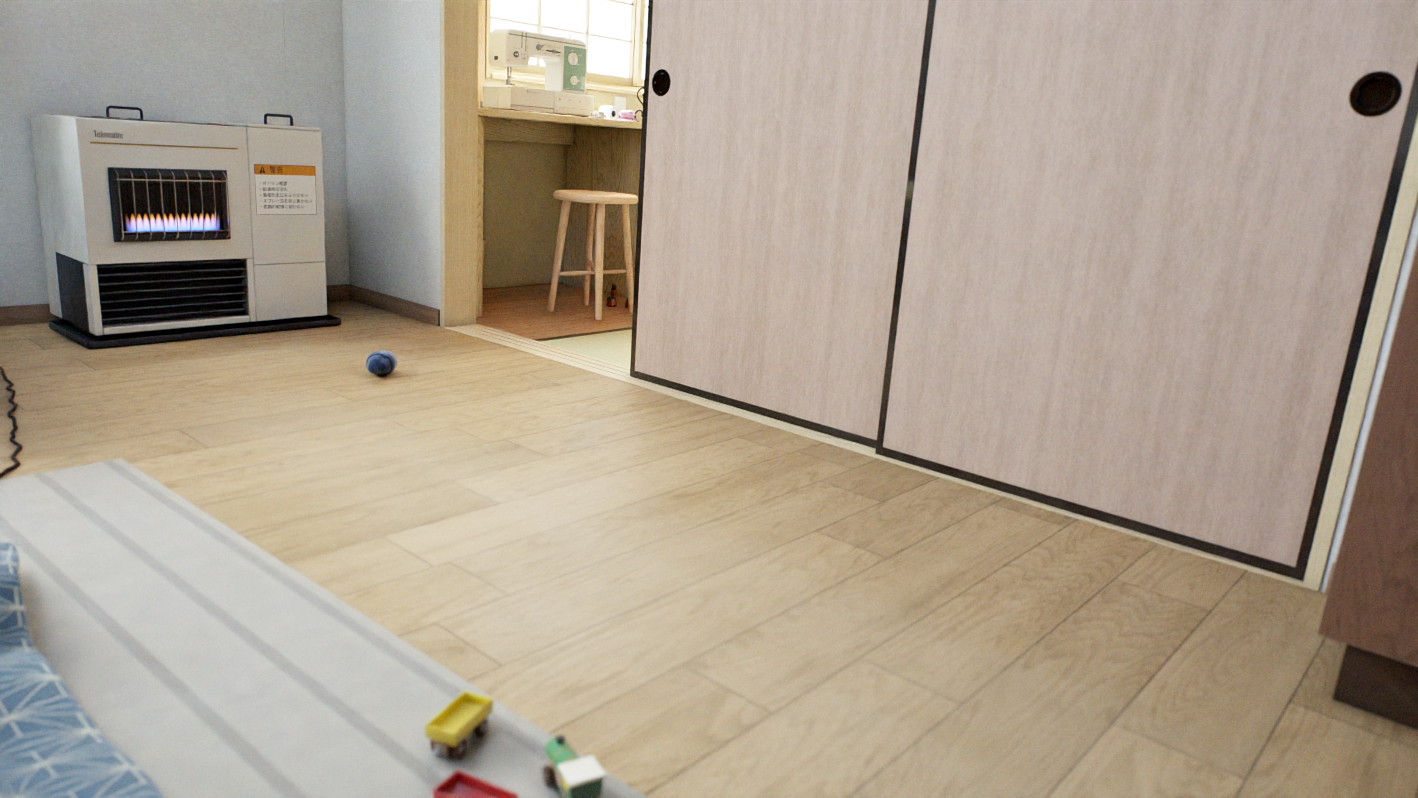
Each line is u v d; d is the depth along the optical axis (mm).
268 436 2013
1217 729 1187
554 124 4053
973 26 1883
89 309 2638
